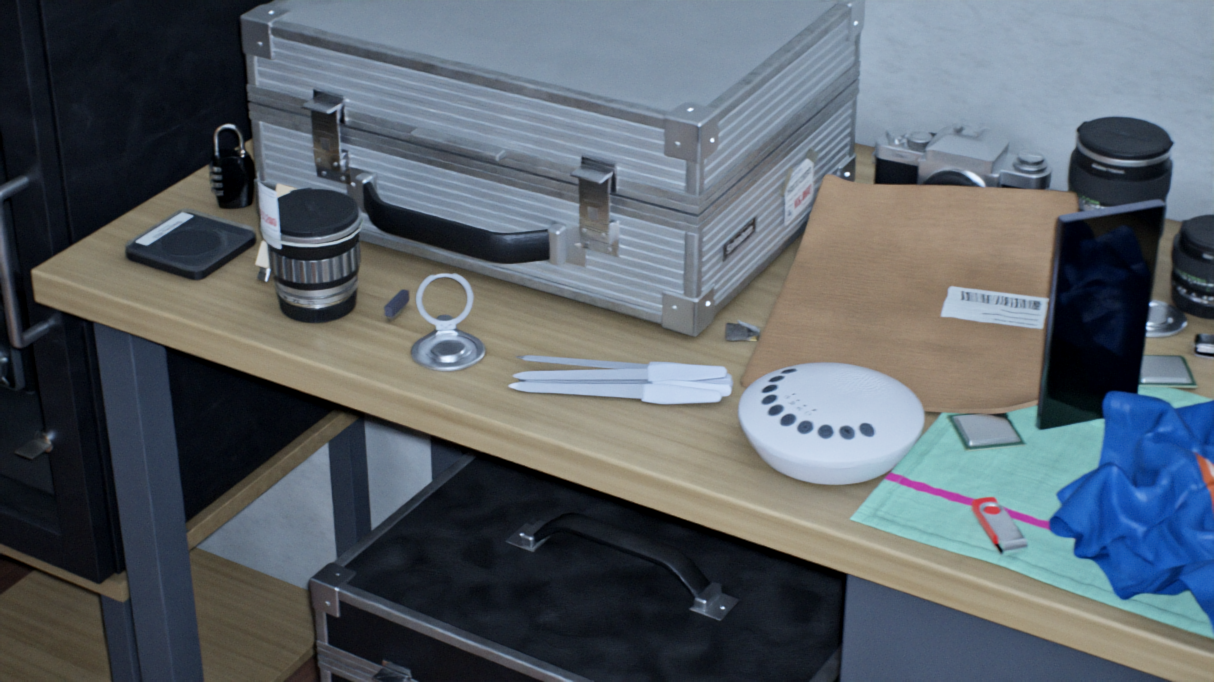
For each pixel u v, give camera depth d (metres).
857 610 1.488
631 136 1.609
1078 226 1.476
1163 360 1.628
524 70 1.657
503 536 2.000
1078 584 1.401
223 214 1.841
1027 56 1.840
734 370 1.627
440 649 1.895
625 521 2.020
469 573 1.953
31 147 1.843
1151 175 1.691
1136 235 1.495
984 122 1.888
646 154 1.609
